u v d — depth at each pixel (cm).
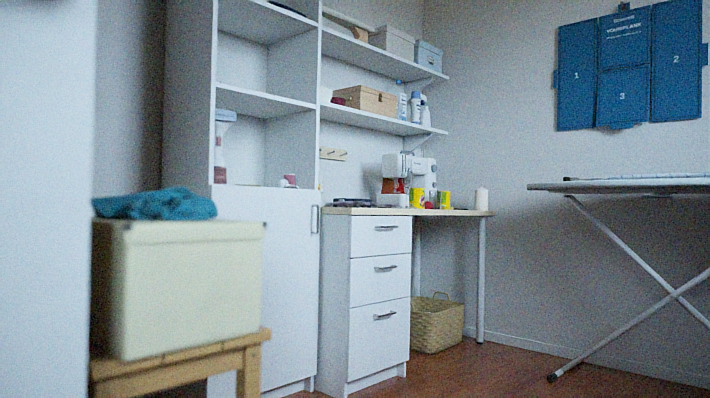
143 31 179.8
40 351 71.7
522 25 266.7
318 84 195.2
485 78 281.7
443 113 301.3
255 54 214.1
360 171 269.9
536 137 259.9
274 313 177.4
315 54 195.8
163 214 102.6
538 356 247.5
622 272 229.2
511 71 270.6
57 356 73.4
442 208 248.0
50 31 72.3
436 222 303.1
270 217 175.7
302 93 200.9
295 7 205.5
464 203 289.6
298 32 201.5
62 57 73.5
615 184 194.1
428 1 311.1
